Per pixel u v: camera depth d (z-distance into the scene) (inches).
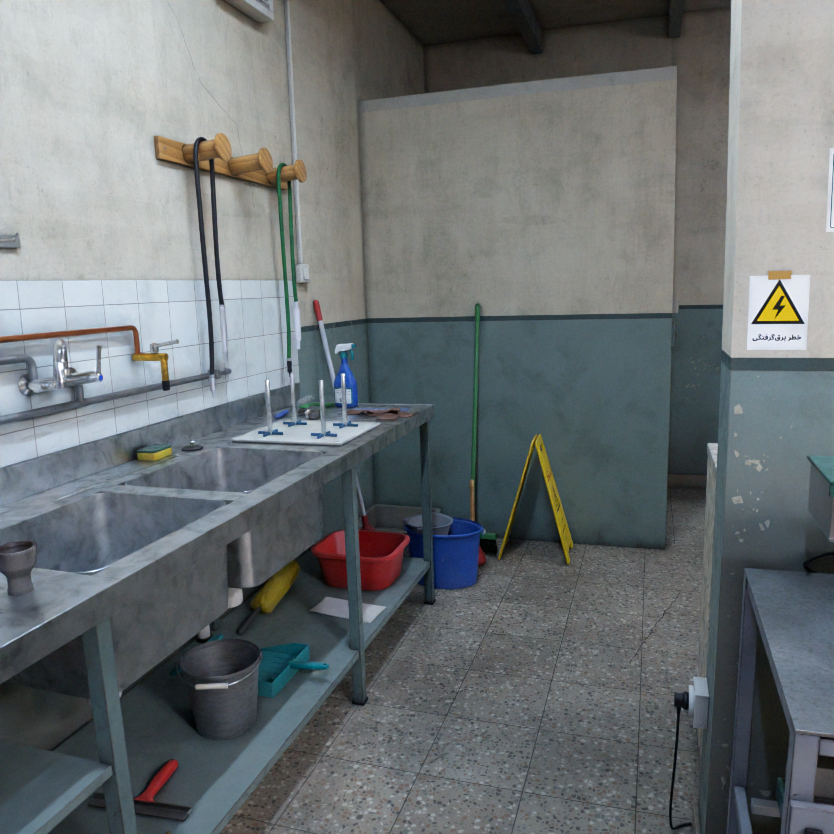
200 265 98.89
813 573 54.32
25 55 69.72
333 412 116.19
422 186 148.76
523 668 102.77
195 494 70.45
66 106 75.06
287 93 120.84
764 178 51.91
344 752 85.01
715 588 61.72
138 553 54.49
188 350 96.45
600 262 140.68
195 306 97.67
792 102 50.49
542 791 77.15
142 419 87.92
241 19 106.60
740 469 55.97
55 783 47.86
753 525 56.40
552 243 142.83
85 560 70.47
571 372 146.15
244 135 108.52
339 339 143.96
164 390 84.83
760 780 59.73
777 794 54.26
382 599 108.86
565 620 117.17
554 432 149.37
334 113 138.87
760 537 56.39
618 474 146.84
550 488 141.42
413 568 120.67
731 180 56.40
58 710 76.02
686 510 171.43
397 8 164.60
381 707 94.19
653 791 76.38
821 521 43.25
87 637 48.34
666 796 75.51
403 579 116.19
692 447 188.49
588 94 135.90
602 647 107.91
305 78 126.91
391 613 105.21
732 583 57.67
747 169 52.15
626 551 146.53
